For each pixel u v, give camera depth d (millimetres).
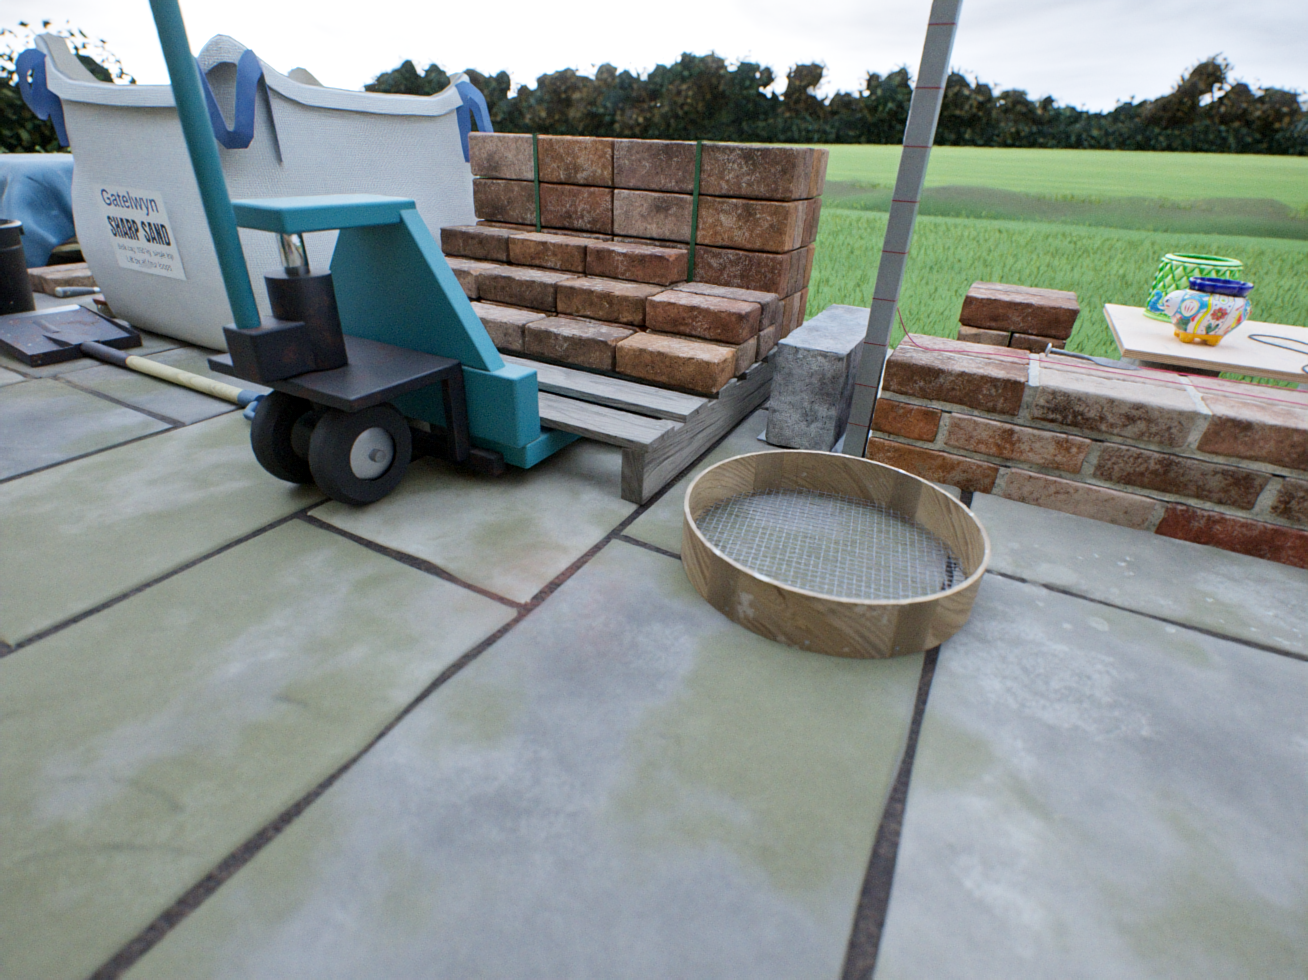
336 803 595
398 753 646
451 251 1740
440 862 551
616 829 583
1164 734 708
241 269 857
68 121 1628
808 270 1675
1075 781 649
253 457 1207
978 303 1438
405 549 964
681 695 729
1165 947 515
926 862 569
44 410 1360
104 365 1623
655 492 1140
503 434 1086
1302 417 986
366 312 1125
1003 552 1022
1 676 713
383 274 1069
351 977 473
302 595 858
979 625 860
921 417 1197
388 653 769
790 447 1349
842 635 778
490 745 659
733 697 730
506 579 907
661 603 873
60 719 666
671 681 747
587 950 495
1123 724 719
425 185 1831
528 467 1120
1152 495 1076
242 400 1387
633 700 719
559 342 1386
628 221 1607
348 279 1113
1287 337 1398
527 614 850
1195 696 761
